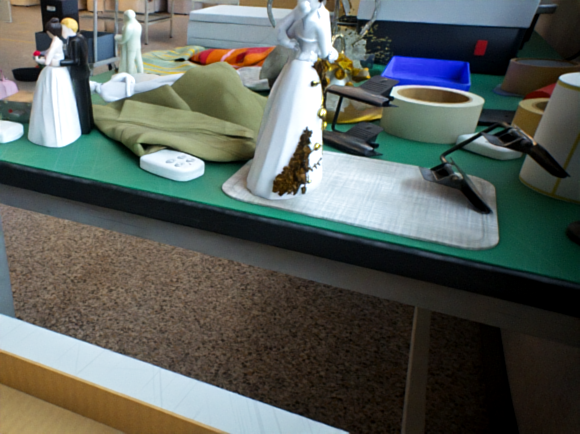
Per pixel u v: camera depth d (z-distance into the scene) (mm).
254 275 1708
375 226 425
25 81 4048
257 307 1555
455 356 1393
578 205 478
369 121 696
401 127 639
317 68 446
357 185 499
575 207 474
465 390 1288
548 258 393
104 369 341
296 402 1234
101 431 295
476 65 997
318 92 454
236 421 307
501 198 487
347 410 1217
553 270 378
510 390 1126
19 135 601
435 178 478
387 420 1196
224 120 646
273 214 445
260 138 516
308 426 305
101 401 290
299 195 470
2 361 313
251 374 1310
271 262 498
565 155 476
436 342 1440
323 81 465
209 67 652
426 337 1163
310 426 305
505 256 393
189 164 508
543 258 392
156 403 317
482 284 390
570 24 1476
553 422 897
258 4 1361
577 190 477
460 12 972
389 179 515
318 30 431
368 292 470
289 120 450
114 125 610
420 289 449
